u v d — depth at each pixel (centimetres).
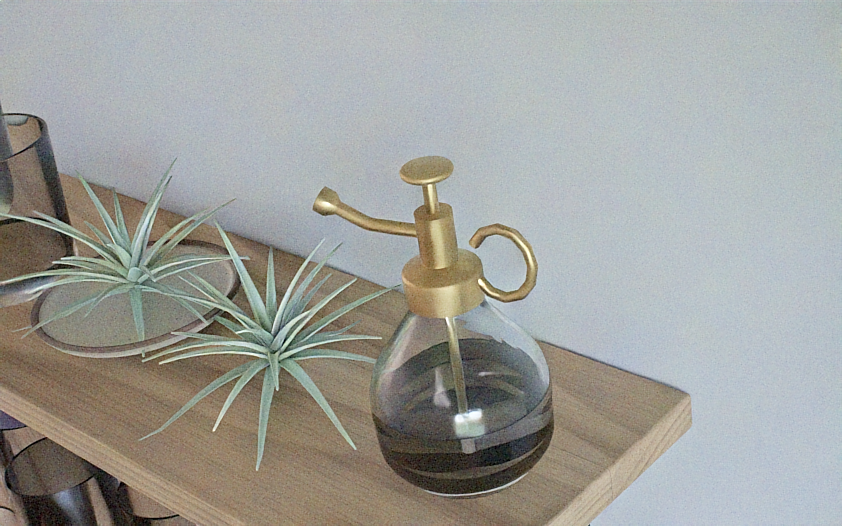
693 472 63.8
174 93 80.3
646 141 56.7
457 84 63.0
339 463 60.3
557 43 57.6
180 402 66.5
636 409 60.7
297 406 64.8
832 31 48.3
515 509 55.9
